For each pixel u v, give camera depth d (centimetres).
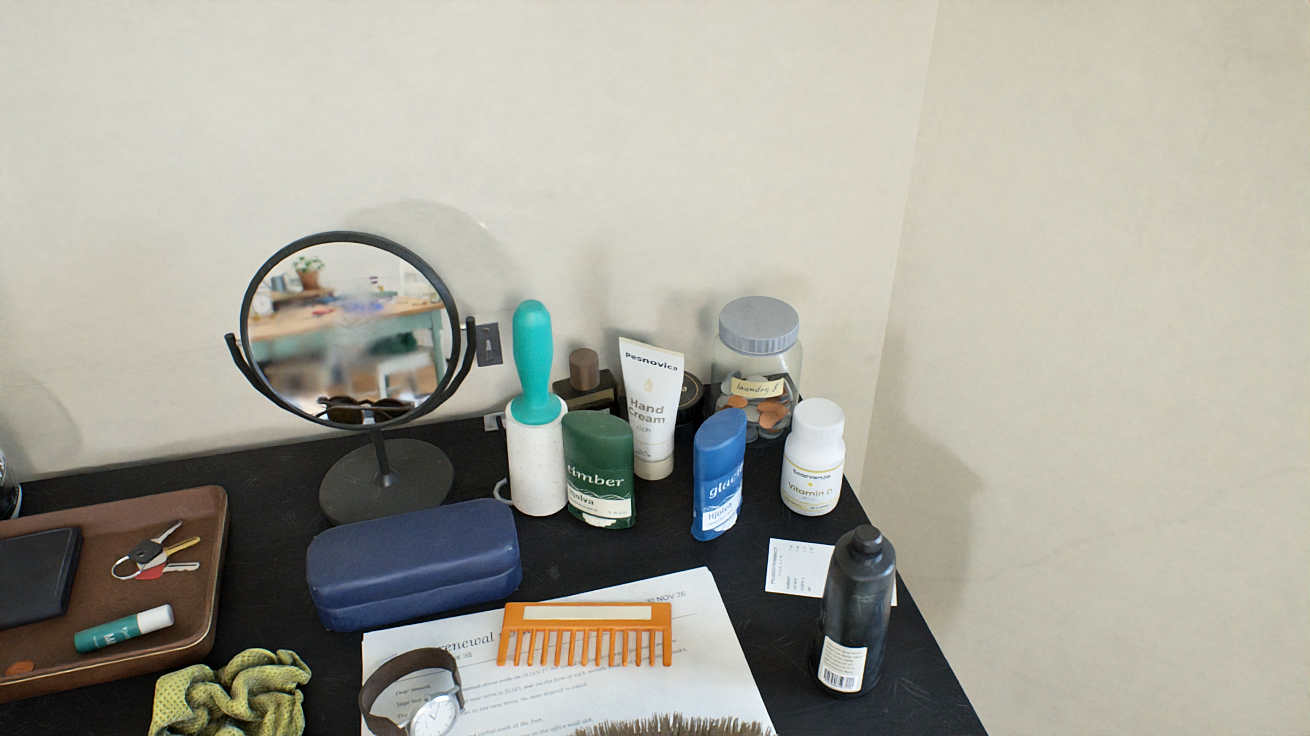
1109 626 112.0
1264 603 99.6
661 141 88.5
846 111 90.8
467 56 80.1
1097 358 95.8
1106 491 103.0
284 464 91.6
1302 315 83.5
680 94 86.2
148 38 74.1
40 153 77.2
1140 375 94.2
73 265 83.1
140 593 78.6
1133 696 115.4
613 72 83.7
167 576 80.1
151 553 81.2
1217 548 99.3
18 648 74.4
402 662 71.4
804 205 95.9
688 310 100.2
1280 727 106.4
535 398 79.5
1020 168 90.2
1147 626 109.1
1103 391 97.2
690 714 69.3
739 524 85.0
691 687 71.1
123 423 93.2
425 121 82.5
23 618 75.1
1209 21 76.1
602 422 79.4
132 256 83.8
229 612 77.5
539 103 83.8
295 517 86.0
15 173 77.6
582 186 89.3
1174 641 108.1
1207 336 88.8
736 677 71.8
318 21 76.0
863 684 69.9
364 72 79.1
